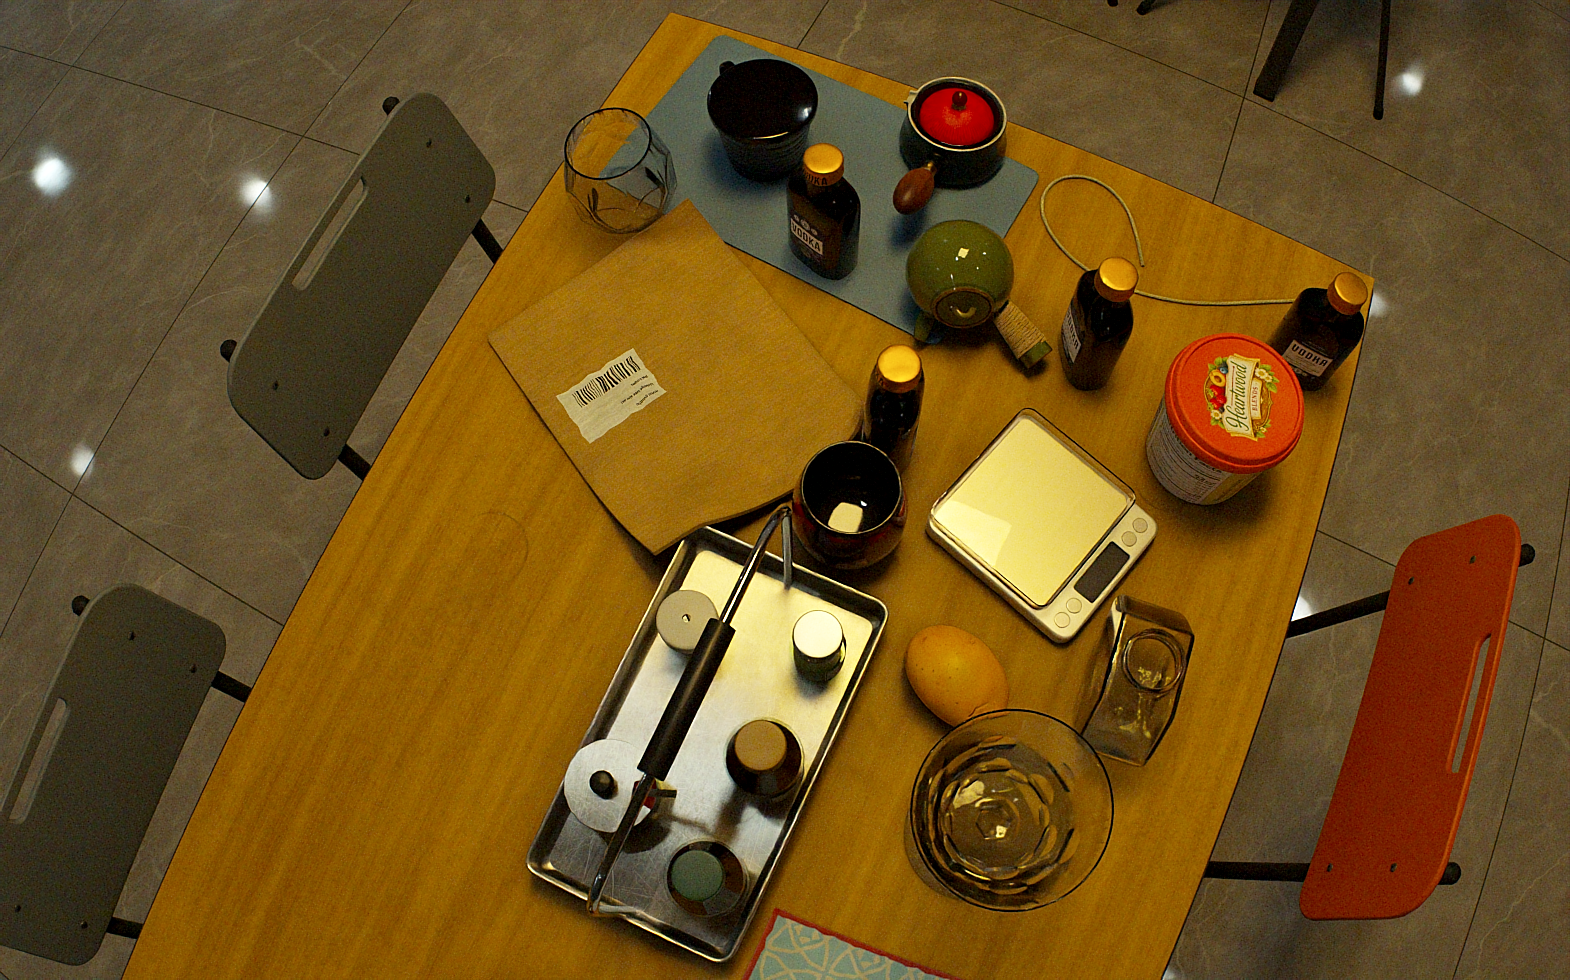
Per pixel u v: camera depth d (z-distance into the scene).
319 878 0.821
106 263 1.912
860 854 0.829
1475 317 1.831
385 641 0.888
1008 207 1.015
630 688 0.869
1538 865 1.497
